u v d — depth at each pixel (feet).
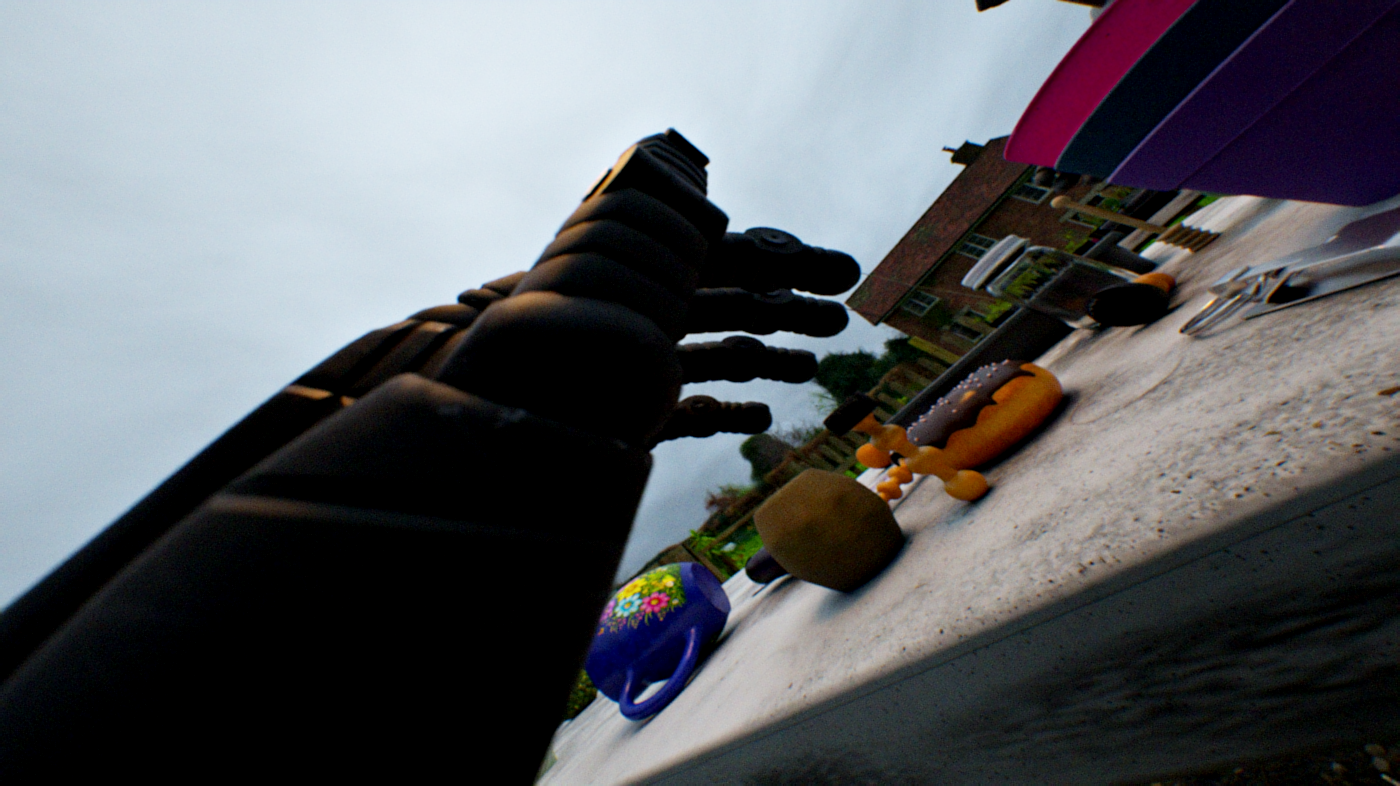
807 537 0.657
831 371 86.969
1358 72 0.407
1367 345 0.280
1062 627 0.303
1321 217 0.562
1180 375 0.456
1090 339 1.018
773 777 0.485
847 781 0.426
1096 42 0.499
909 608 0.449
